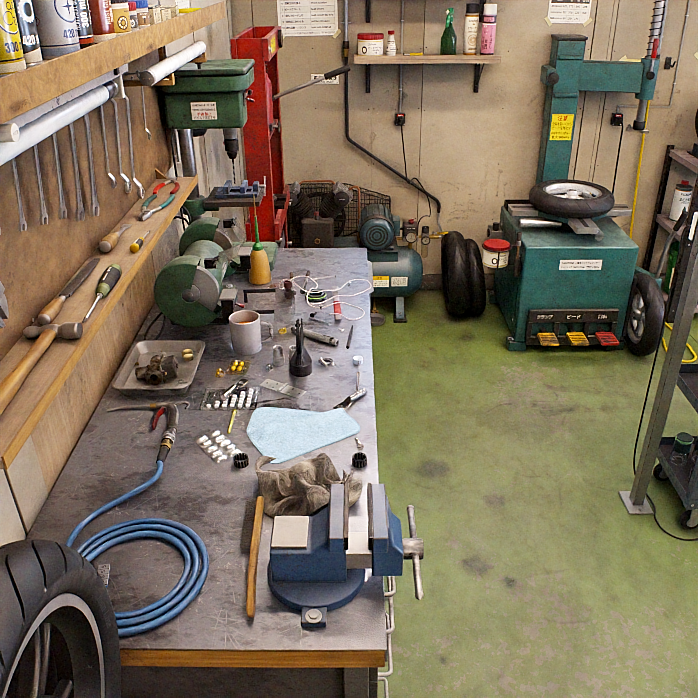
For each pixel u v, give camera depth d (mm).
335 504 1097
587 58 3478
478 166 3763
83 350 1162
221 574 1158
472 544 2355
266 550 1204
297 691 1154
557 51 3330
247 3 3359
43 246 1277
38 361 1113
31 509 1260
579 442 2836
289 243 3384
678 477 2431
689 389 2283
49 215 1302
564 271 3269
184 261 1749
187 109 2038
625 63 3320
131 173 1699
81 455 1438
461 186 3820
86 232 1488
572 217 3236
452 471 2690
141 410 1580
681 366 2426
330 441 1469
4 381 1018
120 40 1122
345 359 1768
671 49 3448
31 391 1036
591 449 2794
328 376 1698
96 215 1497
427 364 3388
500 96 3578
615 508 2494
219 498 1321
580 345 3263
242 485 1353
